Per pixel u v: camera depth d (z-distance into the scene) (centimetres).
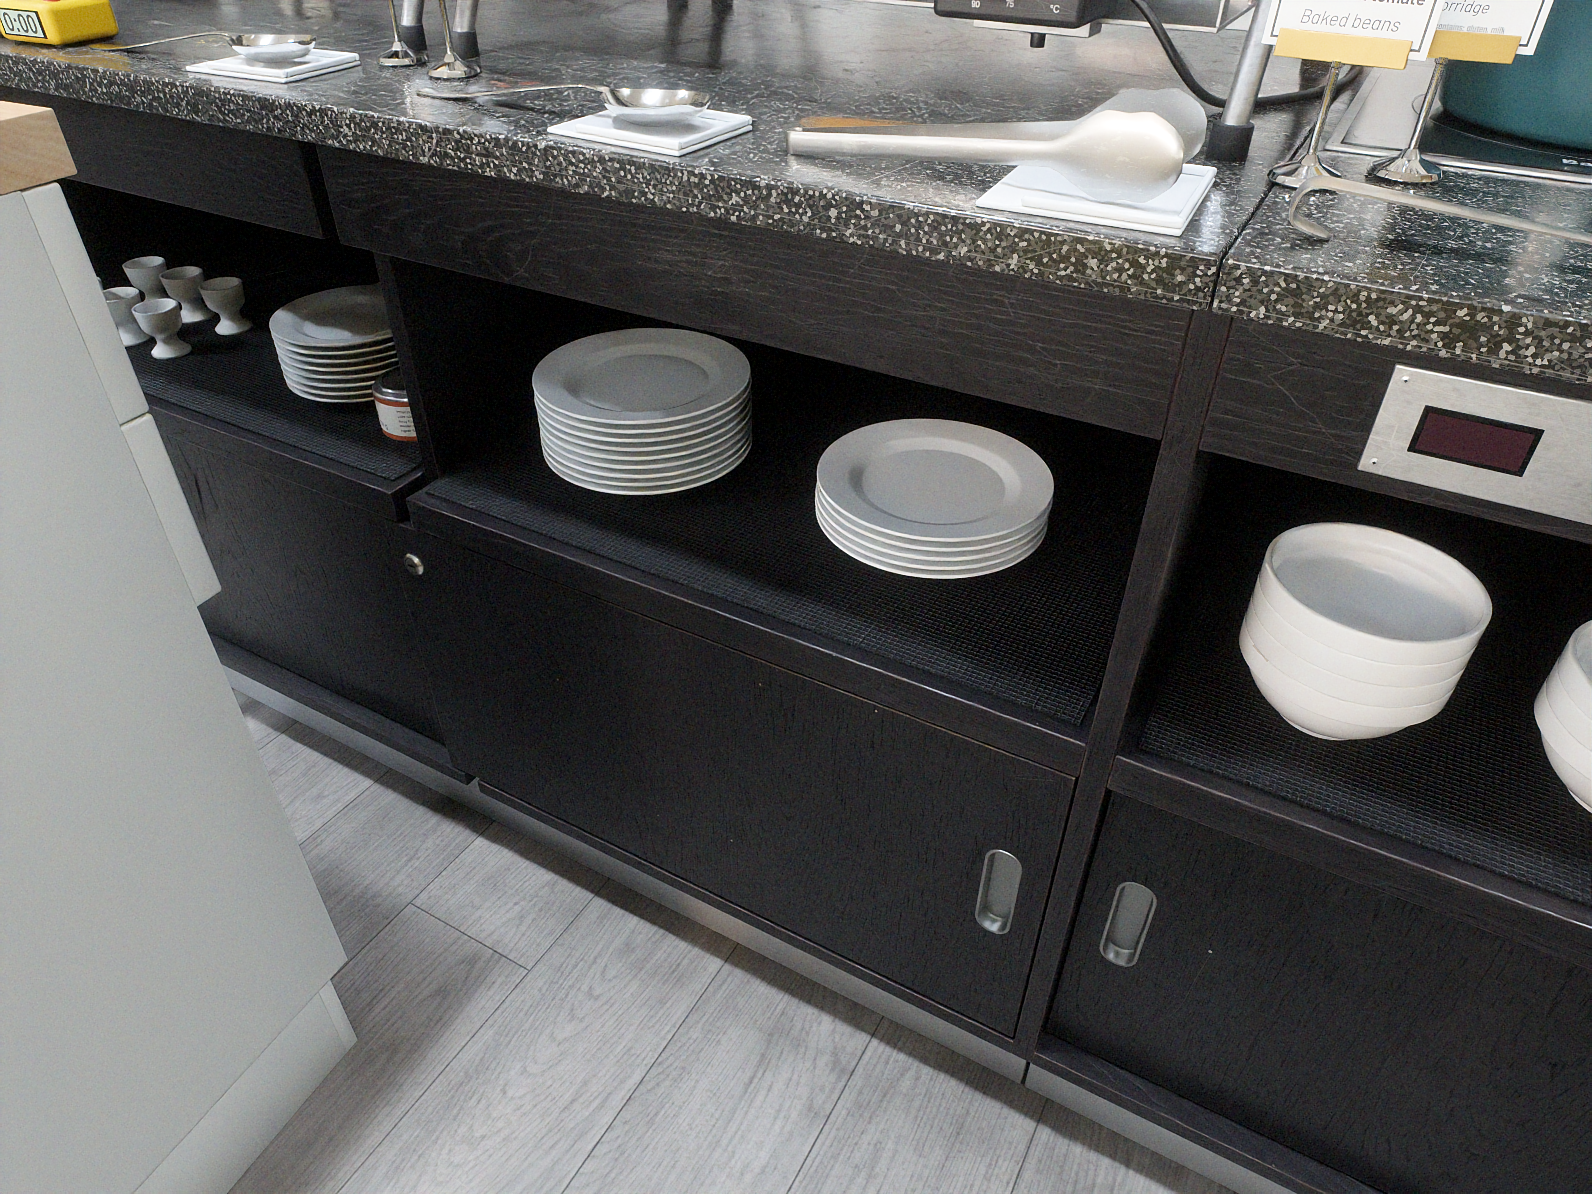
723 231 67.1
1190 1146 101.8
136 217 141.2
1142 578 65.4
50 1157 81.8
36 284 64.3
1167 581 68.6
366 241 84.2
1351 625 75.4
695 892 113.0
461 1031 115.1
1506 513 52.9
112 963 82.4
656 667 95.5
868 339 66.0
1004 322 60.9
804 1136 106.3
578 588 94.7
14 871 72.9
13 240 62.5
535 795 119.7
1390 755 73.8
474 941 124.2
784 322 68.5
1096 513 98.8
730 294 69.4
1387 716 68.4
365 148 76.1
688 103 65.9
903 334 64.6
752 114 74.0
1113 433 111.4
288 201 86.4
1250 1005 83.9
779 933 109.0
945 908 93.2
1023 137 61.5
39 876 74.8
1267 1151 90.7
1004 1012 97.1
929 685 79.9
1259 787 71.4
